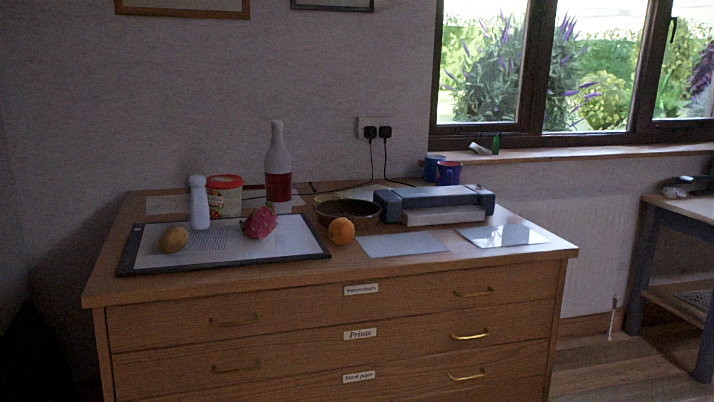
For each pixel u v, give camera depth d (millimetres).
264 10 1846
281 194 1593
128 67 1775
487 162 2231
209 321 1190
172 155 1894
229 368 1251
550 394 2221
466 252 1372
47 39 1688
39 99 1728
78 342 1986
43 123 1751
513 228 1555
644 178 2541
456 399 1478
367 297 1304
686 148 2576
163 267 1204
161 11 1739
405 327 1362
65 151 1792
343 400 1370
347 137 2061
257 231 1344
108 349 1156
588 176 2444
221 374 1211
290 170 1596
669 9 2507
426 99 2110
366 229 1515
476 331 1431
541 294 1460
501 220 1637
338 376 1345
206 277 1188
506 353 1483
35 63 1697
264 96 1928
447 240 1455
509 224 1590
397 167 2157
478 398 1500
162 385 1214
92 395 2041
